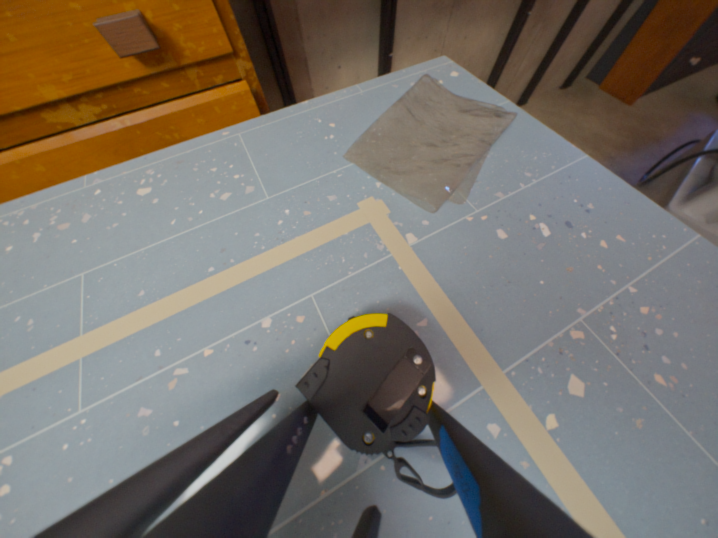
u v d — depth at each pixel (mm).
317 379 127
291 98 797
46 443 149
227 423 89
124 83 384
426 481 136
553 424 146
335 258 203
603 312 176
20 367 170
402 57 902
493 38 1020
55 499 137
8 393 163
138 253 211
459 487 86
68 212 235
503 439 143
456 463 89
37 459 145
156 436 149
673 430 143
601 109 1432
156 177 254
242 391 159
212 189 243
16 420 155
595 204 221
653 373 157
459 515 129
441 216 220
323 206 229
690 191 529
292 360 167
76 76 347
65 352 174
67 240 220
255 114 488
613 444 141
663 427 144
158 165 262
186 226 223
